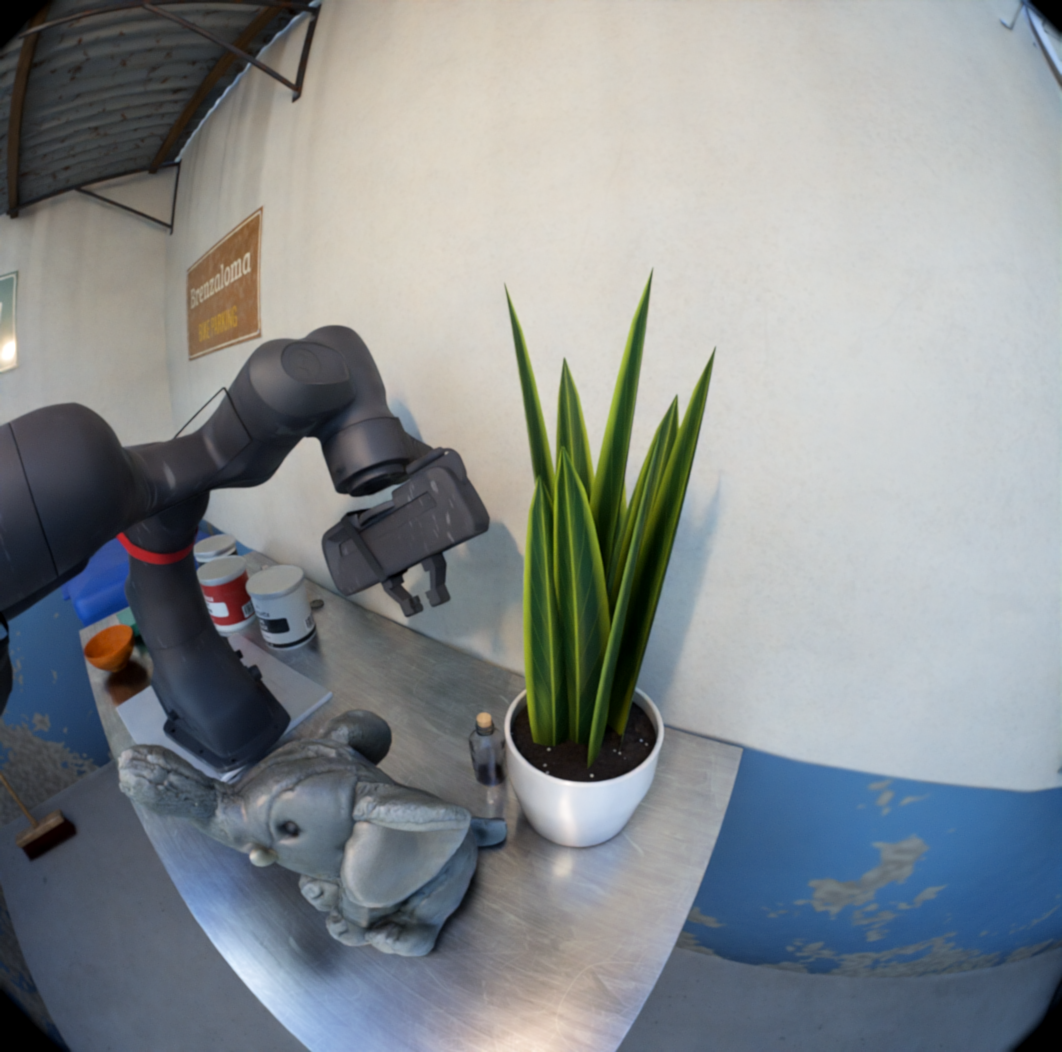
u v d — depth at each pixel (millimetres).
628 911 296
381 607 797
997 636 283
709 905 627
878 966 437
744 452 396
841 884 456
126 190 787
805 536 386
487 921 290
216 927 217
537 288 449
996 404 242
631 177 354
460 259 484
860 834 422
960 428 271
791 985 539
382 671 638
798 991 513
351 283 589
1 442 114
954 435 277
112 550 956
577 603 293
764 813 501
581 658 319
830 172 257
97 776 955
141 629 399
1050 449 212
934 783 348
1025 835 244
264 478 421
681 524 453
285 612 651
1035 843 226
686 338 389
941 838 344
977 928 279
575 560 274
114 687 494
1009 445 242
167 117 601
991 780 294
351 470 402
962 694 316
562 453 236
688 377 401
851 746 409
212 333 898
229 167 701
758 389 370
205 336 929
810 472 367
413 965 239
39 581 146
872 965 446
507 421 524
